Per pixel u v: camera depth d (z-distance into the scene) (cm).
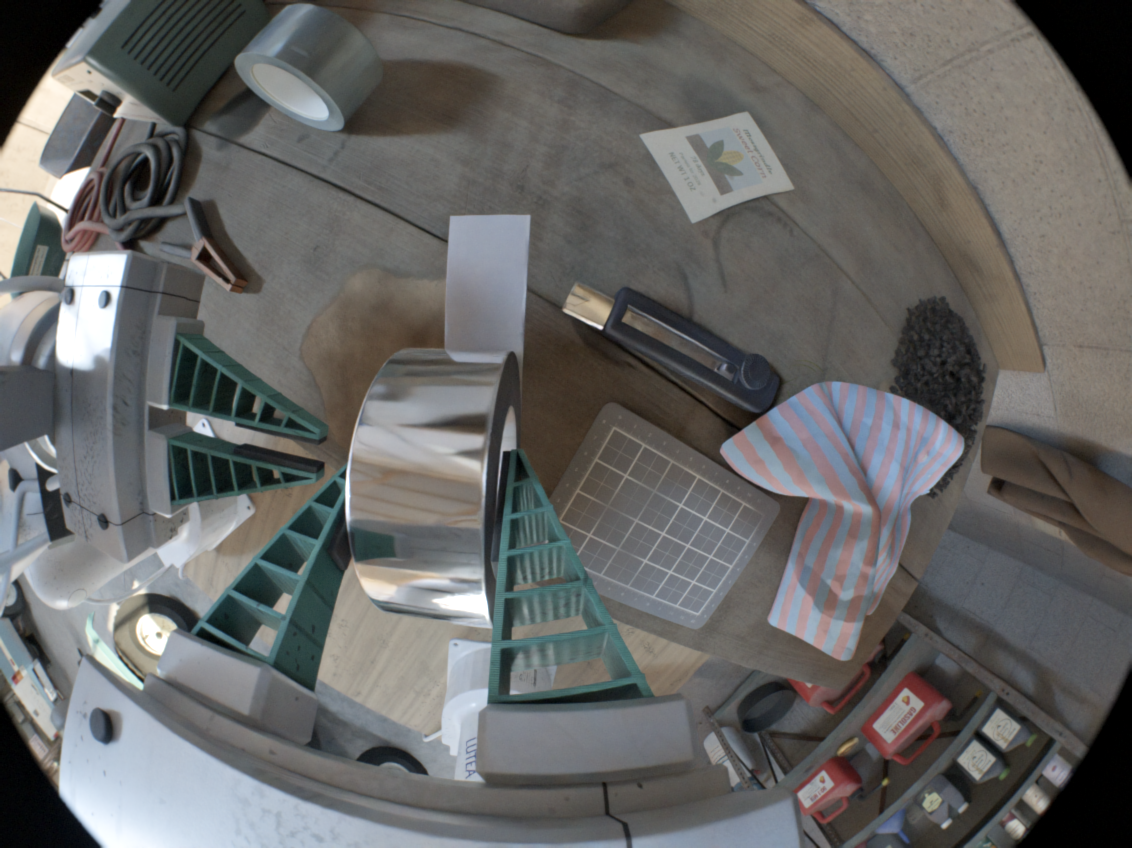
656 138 23.7
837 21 14.8
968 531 92.0
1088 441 19.4
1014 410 36.5
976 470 61.3
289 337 23.6
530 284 25.0
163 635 89.5
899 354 27.6
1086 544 18.4
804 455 24.0
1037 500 32.8
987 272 23.2
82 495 6.2
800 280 26.6
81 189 13.7
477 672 35.1
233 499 33.3
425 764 132.5
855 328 27.7
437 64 21.4
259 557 6.3
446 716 32.6
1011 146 10.4
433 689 40.2
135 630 76.6
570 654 6.0
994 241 19.3
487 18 20.8
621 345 26.3
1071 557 33.7
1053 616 39.3
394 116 21.9
